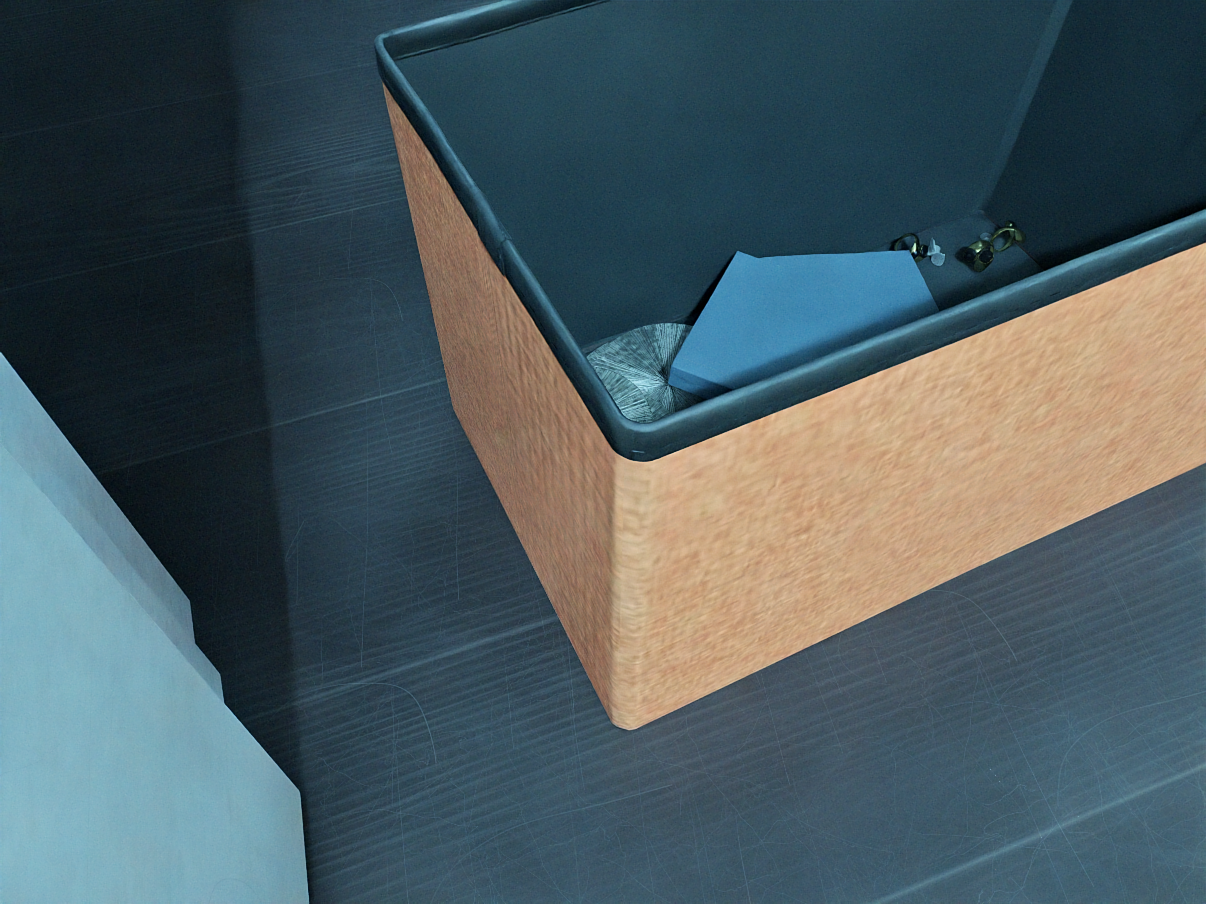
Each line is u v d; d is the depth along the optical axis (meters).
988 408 0.387
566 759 0.484
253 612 0.533
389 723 0.496
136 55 0.857
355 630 0.527
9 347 0.651
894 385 0.336
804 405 0.319
